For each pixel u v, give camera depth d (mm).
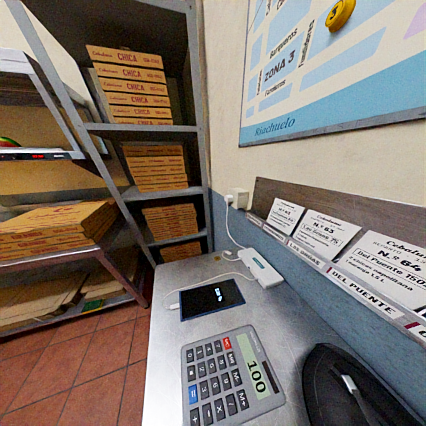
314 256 243
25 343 820
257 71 287
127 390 641
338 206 205
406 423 144
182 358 224
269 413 179
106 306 836
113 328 880
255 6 255
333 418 150
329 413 153
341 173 195
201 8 454
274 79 254
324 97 188
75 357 755
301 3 188
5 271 492
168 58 624
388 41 130
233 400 181
